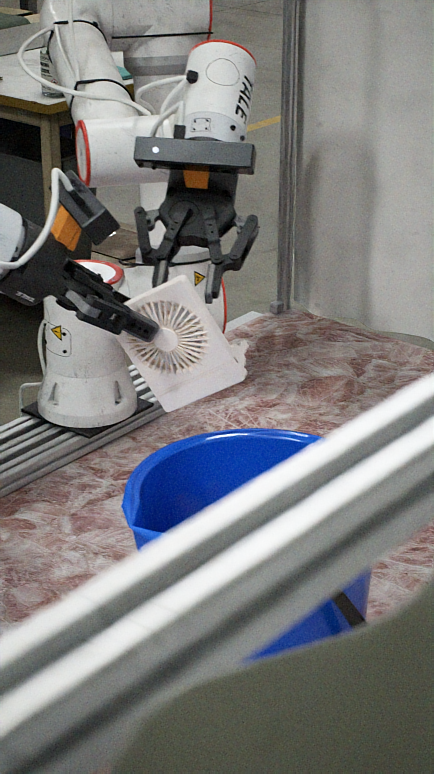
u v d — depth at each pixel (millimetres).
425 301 2437
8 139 4529
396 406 310
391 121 2338
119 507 1924
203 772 228
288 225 2507
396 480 284
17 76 4239
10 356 4484
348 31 2339
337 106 2393
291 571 270
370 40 2322
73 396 2052
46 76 3980
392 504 296
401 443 294
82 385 2048
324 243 2495
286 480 279
